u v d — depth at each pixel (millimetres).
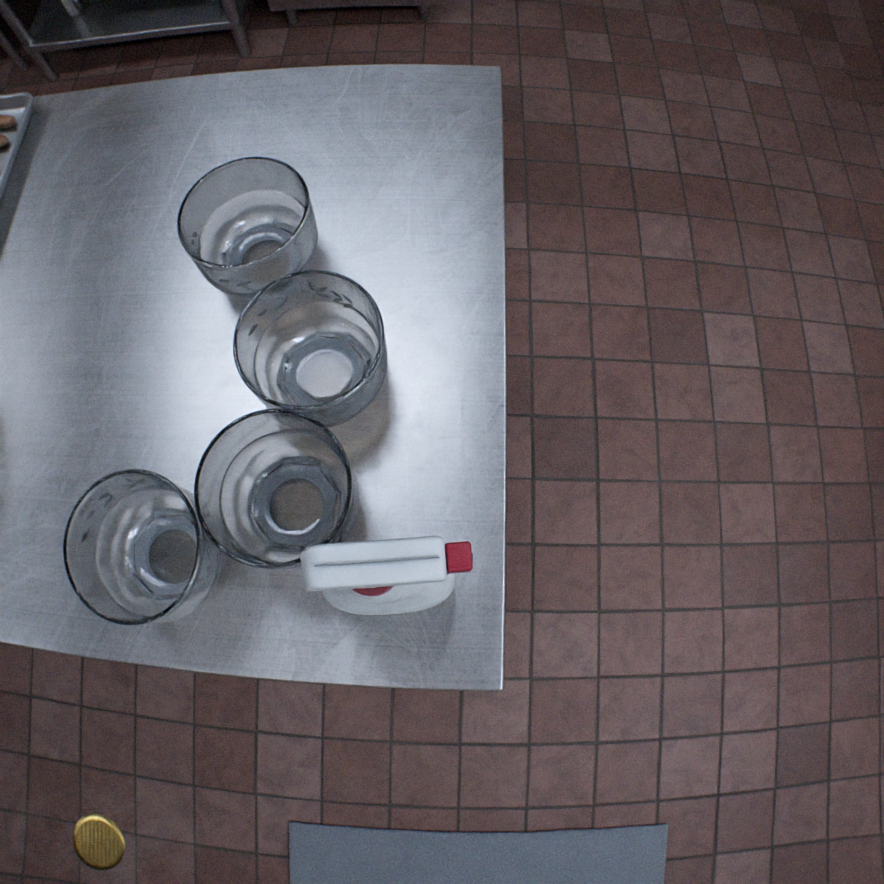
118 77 1887
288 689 1408
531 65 1878
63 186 711
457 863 1299
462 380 643
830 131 1843
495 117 731
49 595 584
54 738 1357
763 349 1628
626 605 1461
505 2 1965
